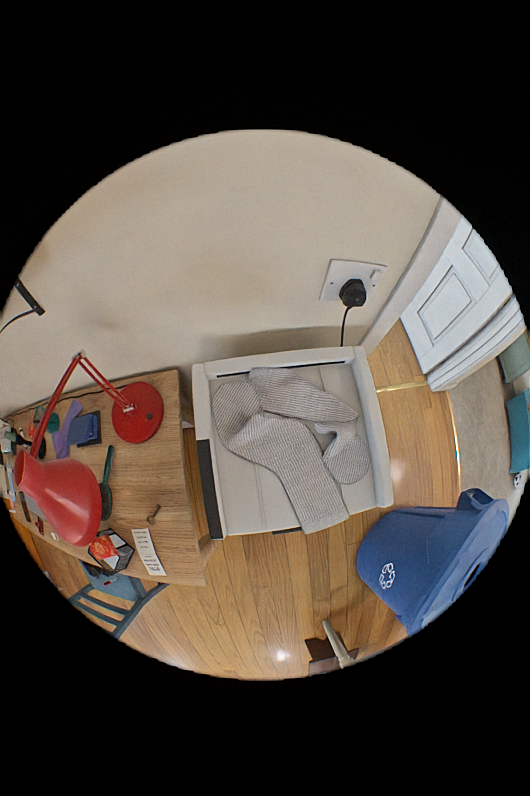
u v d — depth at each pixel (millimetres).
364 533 1182
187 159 119
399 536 851
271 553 1164
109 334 433
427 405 1387
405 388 1418
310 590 1085
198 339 541
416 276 342
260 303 449
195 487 1265
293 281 394
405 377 1439
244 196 206
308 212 240
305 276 382
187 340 536
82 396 618
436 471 1264
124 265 273
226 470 477
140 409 585
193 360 637
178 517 534
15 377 398
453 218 143
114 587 675
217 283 375
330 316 516
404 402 1393
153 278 324
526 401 921
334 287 403
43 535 459
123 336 456
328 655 625
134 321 419
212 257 313
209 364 500
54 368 471
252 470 477
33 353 360
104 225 177
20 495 484
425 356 1366
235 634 961
